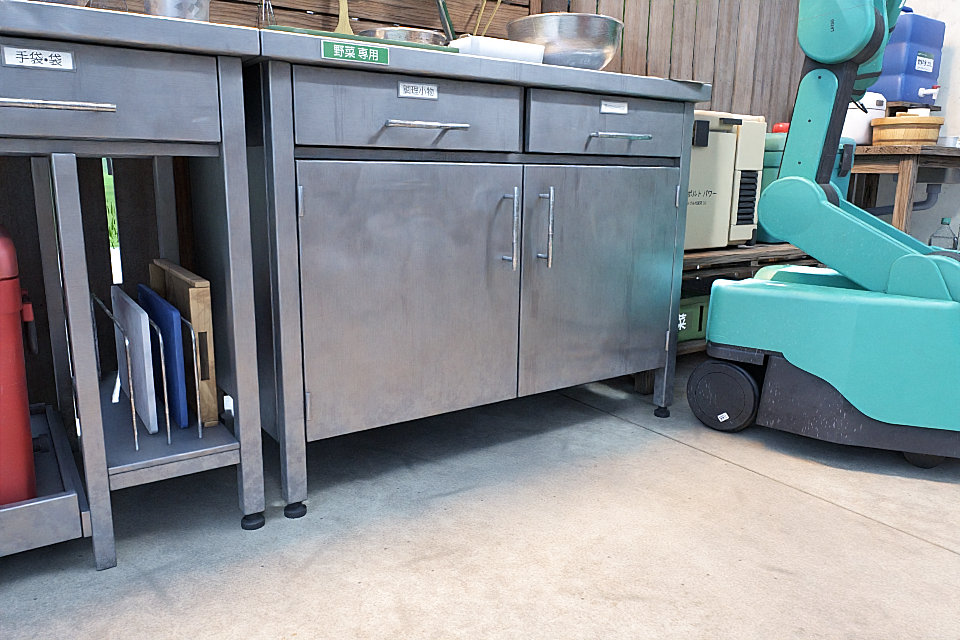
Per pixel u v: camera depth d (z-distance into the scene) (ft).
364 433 5.683
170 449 3.898
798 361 5.248
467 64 4.293
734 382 5.633
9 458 3.485
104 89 3.325
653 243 5.662
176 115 3.520
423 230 4.439
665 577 3.721
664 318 5.902
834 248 5.473
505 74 4.462
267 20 5.679
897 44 9.793
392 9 6.262
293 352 4.094
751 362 5.460
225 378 5.158
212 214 4.974
